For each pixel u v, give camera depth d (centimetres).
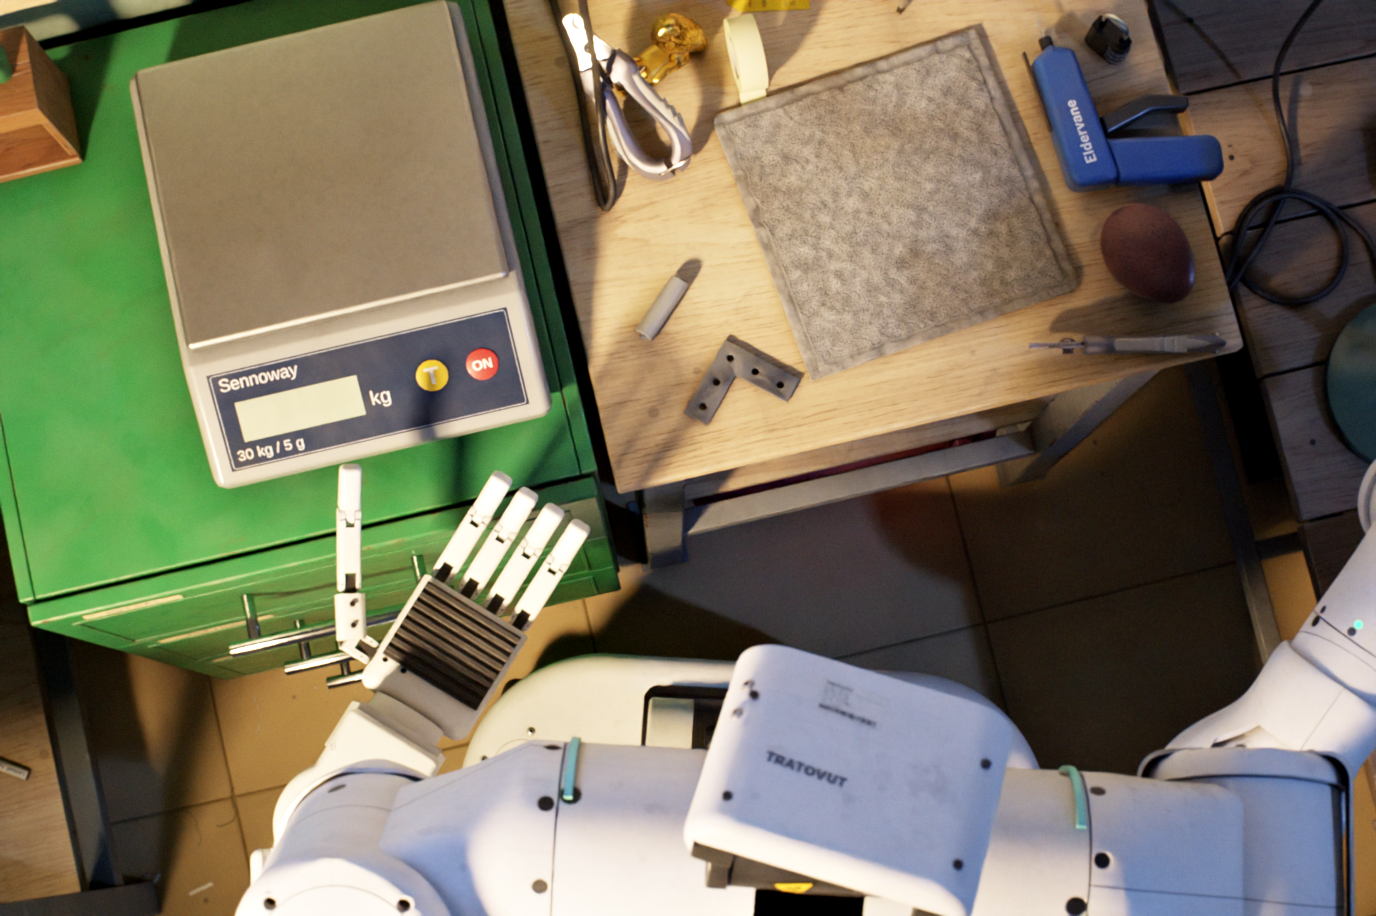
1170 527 236.7
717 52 163.4
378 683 146.2
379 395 153.8
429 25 154.7
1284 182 195.5
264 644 165.4
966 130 162.1
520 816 104.2
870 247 160.6
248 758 232.0
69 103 160.9
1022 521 236.7
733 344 159.5
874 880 92.4
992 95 162.5
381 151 153.2
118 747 232.1
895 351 159.4
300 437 154.0
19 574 156.8
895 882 92.2
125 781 231.5
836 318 159.6
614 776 105.8
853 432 158.9
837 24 163.8
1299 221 195.9
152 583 157.2
